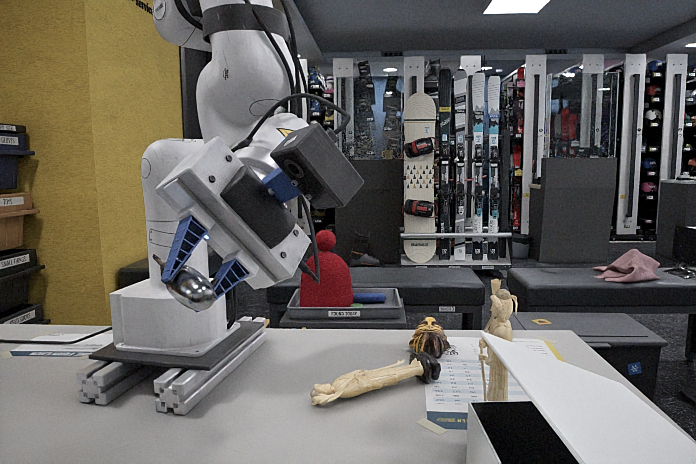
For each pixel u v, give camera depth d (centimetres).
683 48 624.5
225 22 51.4
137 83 285.8
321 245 195.3
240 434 53.8
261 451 50.6
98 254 248.9
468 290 220.7
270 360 74.3
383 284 223.6
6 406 59.8
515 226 645.4
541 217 494.9
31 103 240.4
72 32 234.5
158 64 313.1
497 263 438.7
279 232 44.0
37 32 235.5
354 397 62.2
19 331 87.6
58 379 67.7
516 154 650.3
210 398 62.2
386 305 205.8
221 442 52.2
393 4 504.8
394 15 543.2
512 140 685.4
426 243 447.4
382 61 714.0
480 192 438.9
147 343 65.4
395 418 56.9
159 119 315.1
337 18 552.6
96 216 246.2
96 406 60.1
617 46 690.2
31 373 69.6
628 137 614.2
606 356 180.4
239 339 70.2
